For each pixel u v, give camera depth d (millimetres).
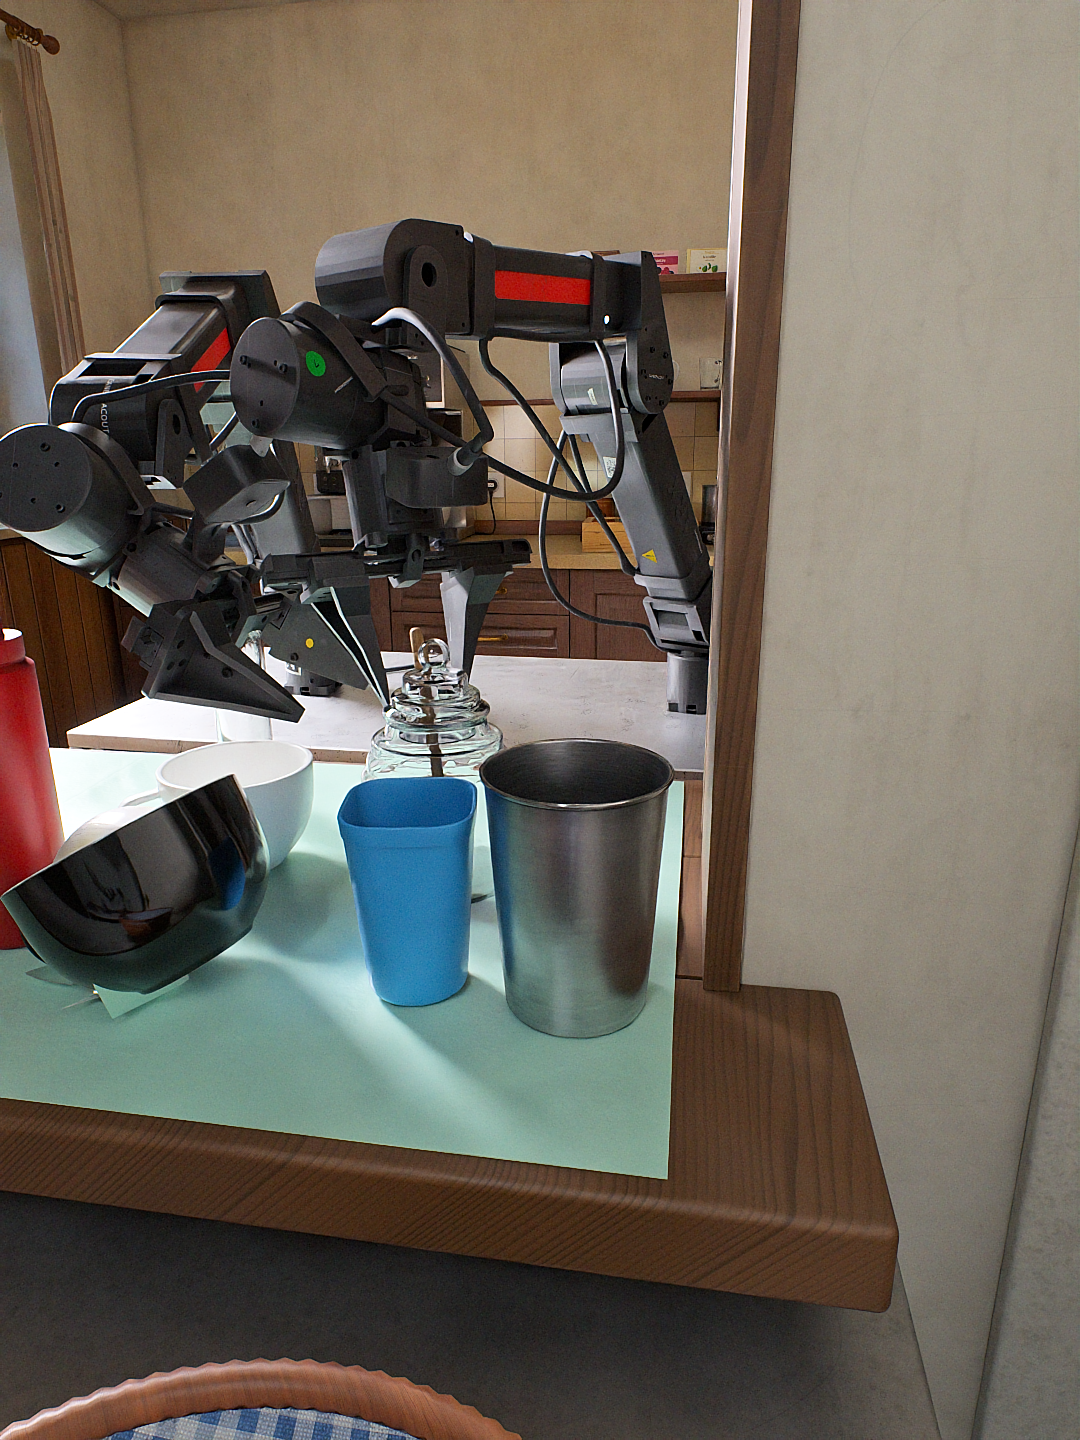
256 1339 365
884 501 388
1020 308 359
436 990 437
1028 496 378
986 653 399
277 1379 254
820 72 348
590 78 2797
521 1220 341
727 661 407
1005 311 360
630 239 2906
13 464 499
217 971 475
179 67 2985
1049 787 411
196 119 3022
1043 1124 442
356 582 521
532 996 415
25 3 2565
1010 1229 472
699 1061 404
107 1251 406
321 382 489
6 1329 370
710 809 444
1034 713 402
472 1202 343
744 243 358
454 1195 343
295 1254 403
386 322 502
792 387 381
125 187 3038
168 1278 392
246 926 451
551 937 398
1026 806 415
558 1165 346
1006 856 423
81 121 2813
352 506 549
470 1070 398
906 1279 500
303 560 538
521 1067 400
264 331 490
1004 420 371
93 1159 370
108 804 698
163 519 576
